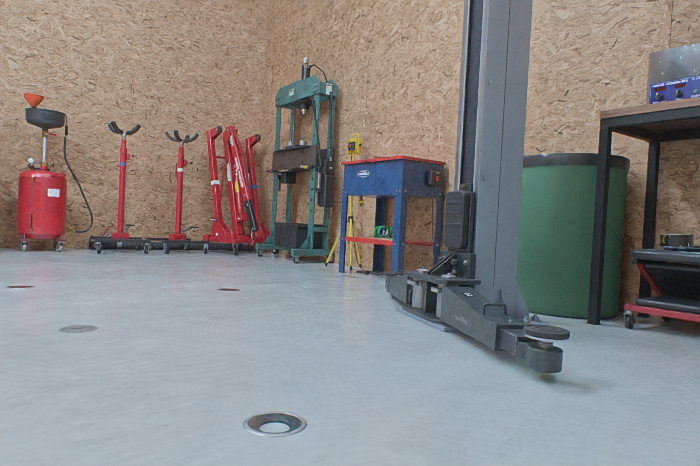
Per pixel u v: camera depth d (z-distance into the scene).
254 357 1.490
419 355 1.609
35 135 4.898
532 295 2.544
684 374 1.543
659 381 1.454
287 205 5.486
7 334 1.610
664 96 2.234
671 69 2.216
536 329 1.390
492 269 2.189
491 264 2.186
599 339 1.993
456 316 1.875
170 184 5.667
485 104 2.145
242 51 6.080
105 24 5.203
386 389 1.263
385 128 4.372
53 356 1.398
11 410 1.017
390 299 2.767
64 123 4.709
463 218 2.164
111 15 5.232
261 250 5.294
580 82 2.963
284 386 1.246
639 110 2.170
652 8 2.655
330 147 4.745
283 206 5.788
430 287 2.205
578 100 2.970
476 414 1.124
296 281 3.353
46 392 1.125
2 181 4.763
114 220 5.348
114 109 5.293
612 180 2.449
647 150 2.657
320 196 4.728
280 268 4.166
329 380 1.311
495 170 2.173
